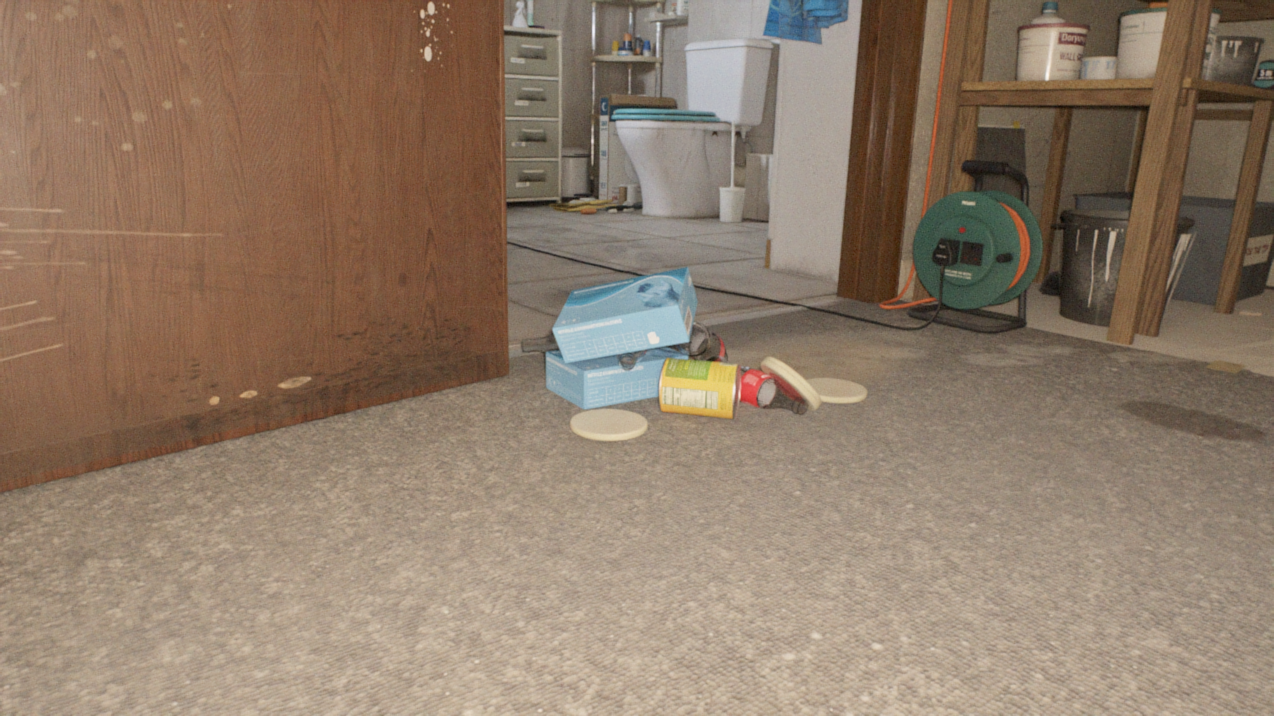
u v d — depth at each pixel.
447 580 0.729
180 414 0.968
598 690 0.590
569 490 0.915
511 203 4.235
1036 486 0.952
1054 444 1.084
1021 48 1.810
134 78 0.866
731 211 3.574
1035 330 1.725
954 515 0.875
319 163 1.026
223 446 1.013
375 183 1.083
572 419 1.107
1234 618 0.693
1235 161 2.385
